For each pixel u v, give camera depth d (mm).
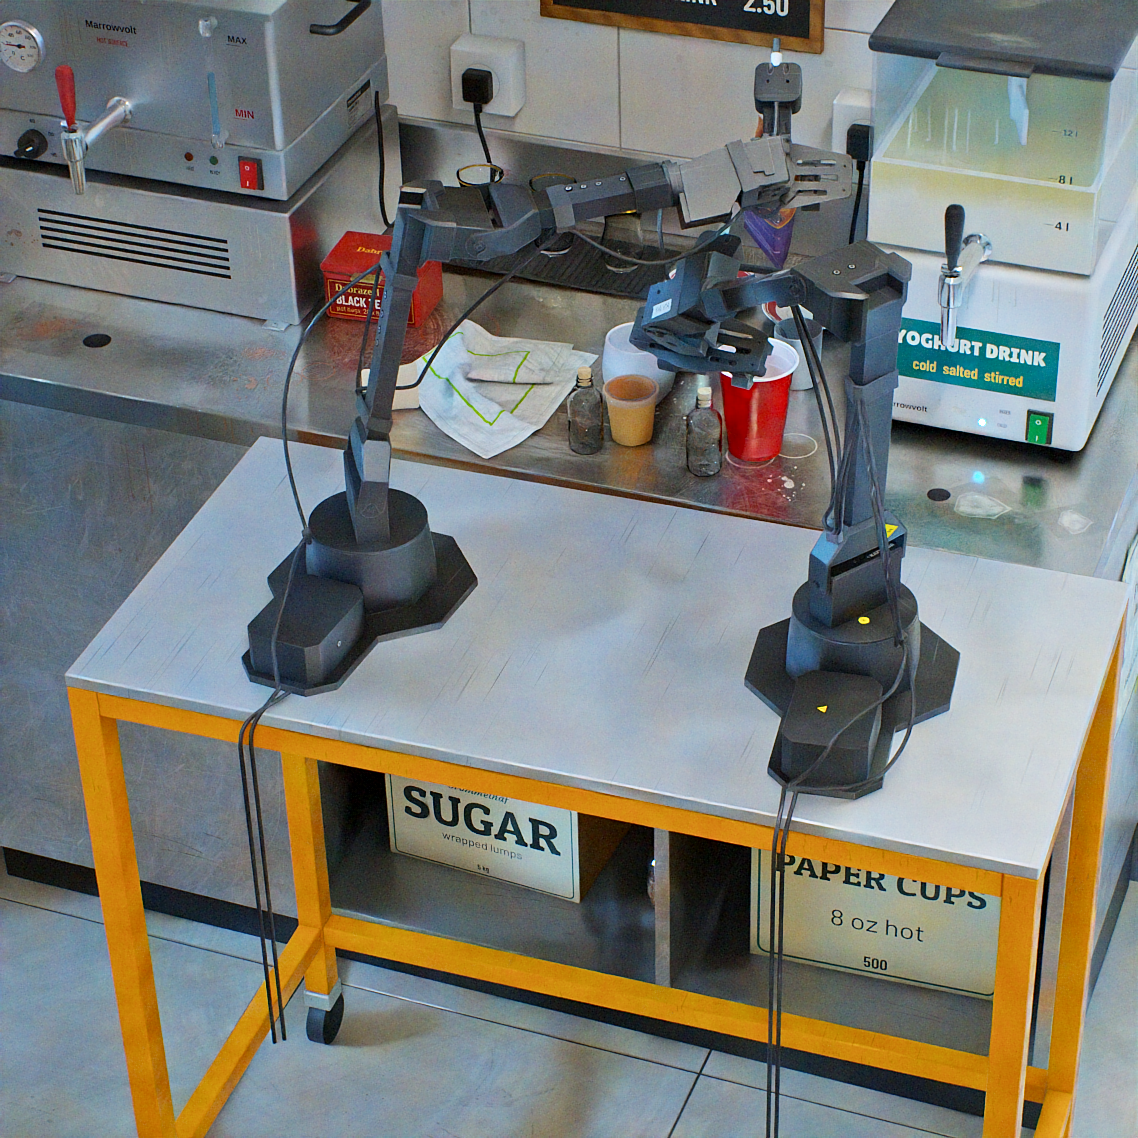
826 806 2636
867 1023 3511
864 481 2659
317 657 2776
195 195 3382
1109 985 3749
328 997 3623
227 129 3311
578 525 3033
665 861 3449
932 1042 3482
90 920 3891
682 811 2664
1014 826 2608
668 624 2880
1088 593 2914
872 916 3522
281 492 3096
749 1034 3422
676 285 2803
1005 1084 2720
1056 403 3099
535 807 3641
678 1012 3440
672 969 3558
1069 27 2955
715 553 2985
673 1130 3548
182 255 3424
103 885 2981
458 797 3688
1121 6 2997
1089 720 2762
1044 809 2628
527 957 3510
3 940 3857
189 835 3697
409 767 2747
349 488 2872
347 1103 3592
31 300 3484
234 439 3269
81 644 3574
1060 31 2947
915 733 2725
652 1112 3571
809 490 3102
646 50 3491
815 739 2633
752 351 2922
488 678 2809
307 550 2910
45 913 3901
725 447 3178
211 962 3814
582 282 3490
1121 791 3602
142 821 3715
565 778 2686
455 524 3039
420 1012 3727
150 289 3470
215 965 3809
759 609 2900
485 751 2713
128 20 3277
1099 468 3130
